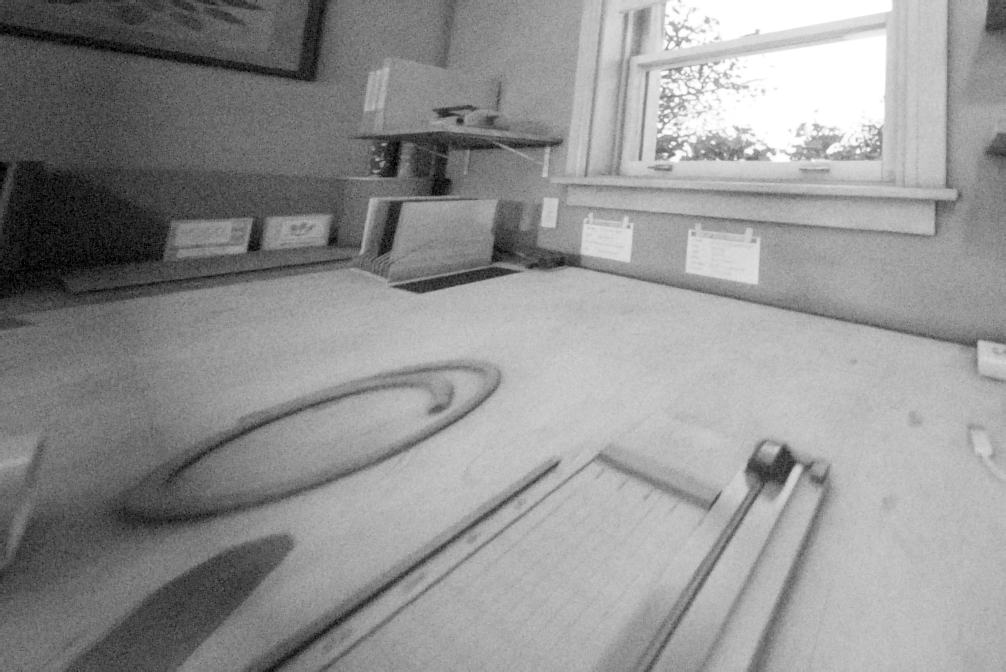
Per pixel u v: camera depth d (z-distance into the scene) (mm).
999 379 423
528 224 1025
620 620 178
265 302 613
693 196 756
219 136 952
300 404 341
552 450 300
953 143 561
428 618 177
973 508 255
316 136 1093
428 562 202
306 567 208
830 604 196
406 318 559
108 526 229
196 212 924
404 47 1263
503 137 883
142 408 341
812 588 203
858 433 328
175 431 312
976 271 530
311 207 1086
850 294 607
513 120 1116
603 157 962
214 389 372
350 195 1054
